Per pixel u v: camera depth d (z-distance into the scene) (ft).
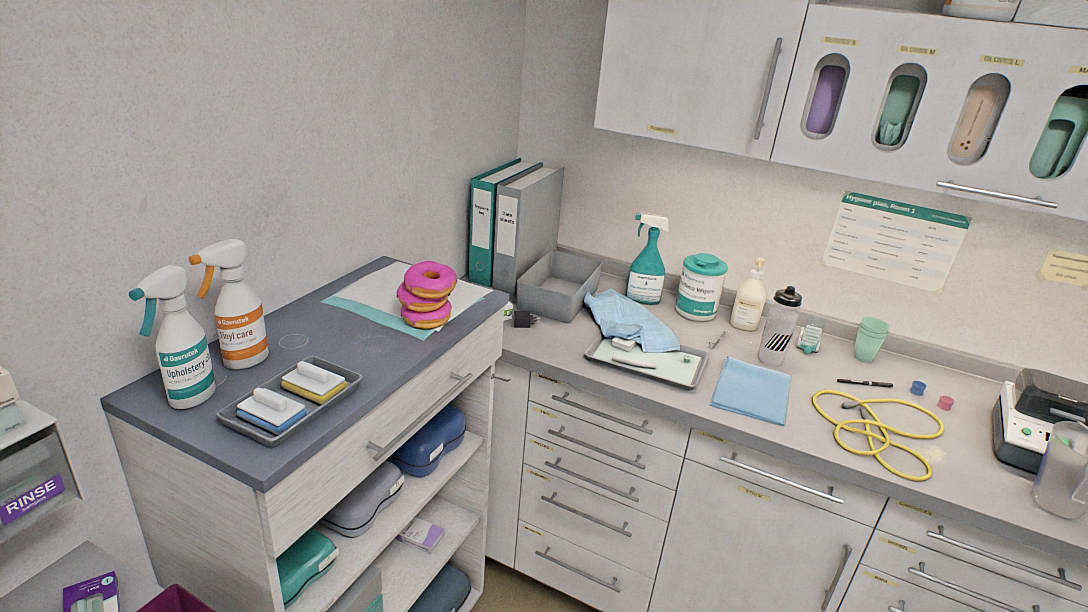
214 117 3.500
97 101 2.944
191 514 3.418
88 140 2.956
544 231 6.440
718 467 4.932
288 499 3.170
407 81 4.865
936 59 3.975
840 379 5.265
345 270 4.828
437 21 4.987
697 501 5.153
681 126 4.833
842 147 4.404
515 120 6.550
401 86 4.819
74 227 3.007
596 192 6.547
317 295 4.513
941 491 4.213
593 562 5.982
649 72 4.782
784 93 4.430
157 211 3.355
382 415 3.726
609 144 6.281
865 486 4.352
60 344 3.098
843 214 5.572
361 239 4.895
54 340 3.067
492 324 4.721
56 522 3.329
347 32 4.190
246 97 3.645
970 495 4.201
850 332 5.887
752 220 5.950
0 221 2.731
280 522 3.164
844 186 5.485
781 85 4.419
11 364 2.926
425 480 4.923
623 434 5.222
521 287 5.799
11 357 2.918
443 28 5.078
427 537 5.493
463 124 5.713
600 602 6.160
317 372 3.444
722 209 6.035
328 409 3.406
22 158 2.739
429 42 4.971
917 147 4.206
